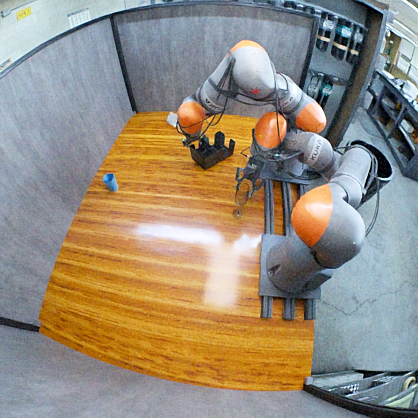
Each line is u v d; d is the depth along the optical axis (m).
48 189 0.840
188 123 0.869
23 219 0.701
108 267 0.923
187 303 0.842
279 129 0.744
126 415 0.303
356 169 0.634
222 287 0.874
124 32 0.981
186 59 1.160
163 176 1.196
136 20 0.907
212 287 0.876
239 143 1.334
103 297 0.850
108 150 1.327
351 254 0.486
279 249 0.798
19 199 0.667
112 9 2.357
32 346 0.498
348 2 0.753
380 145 2.738
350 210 0.486
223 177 1.182
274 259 0.810
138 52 1.123
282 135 0.768
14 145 0.586
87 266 0.924
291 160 1.033
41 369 0.358
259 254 0.946
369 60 1.082
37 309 0.778
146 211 1.076
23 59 0.438
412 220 1.994
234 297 0.851
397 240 1.866
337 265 0.561
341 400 0.375
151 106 1.528
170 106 1.514
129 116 1.519
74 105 0.888
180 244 0.980
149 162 1.259
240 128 1.421
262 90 0.572
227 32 0.961
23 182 0.676
